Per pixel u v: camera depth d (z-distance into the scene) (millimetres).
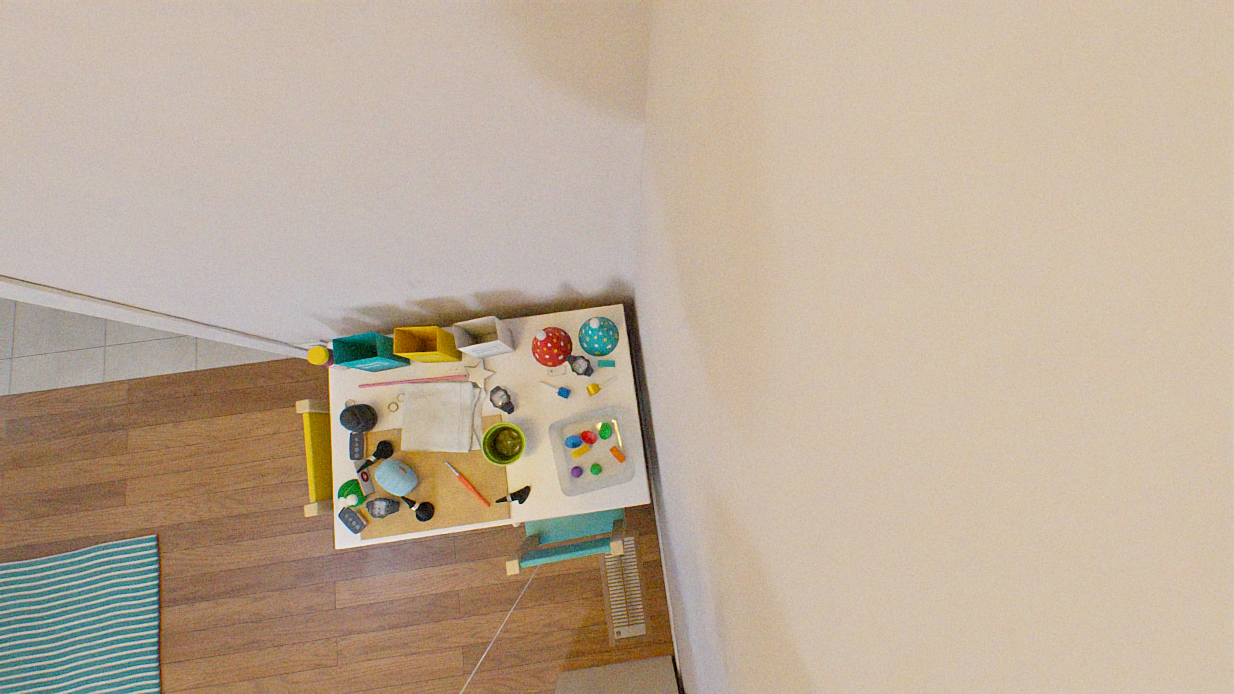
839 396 142
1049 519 76
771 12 154
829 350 145
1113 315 62
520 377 1117
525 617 1496
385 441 1067
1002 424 82
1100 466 66
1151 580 62
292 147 480
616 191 661
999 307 80
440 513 1062
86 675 1447
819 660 191
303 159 501
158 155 465
